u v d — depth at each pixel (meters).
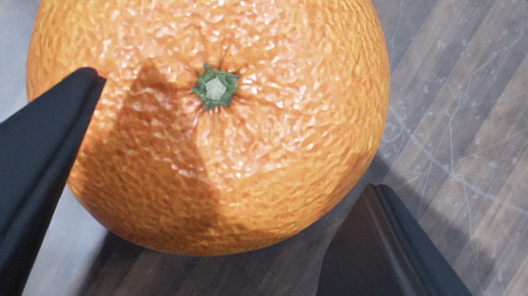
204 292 0.137
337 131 0.090
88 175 0.090
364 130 0.094
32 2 0.127
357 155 0.095
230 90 0.087
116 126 0.086
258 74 0.087
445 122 0.140
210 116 0.088
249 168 0.088
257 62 0.087
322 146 0.090
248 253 0.138
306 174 0.091
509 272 0.146
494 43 0.140
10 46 0.127
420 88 0.139
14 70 0.128
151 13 0.083
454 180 0.142
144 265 0.135
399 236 0.060
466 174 0.142
